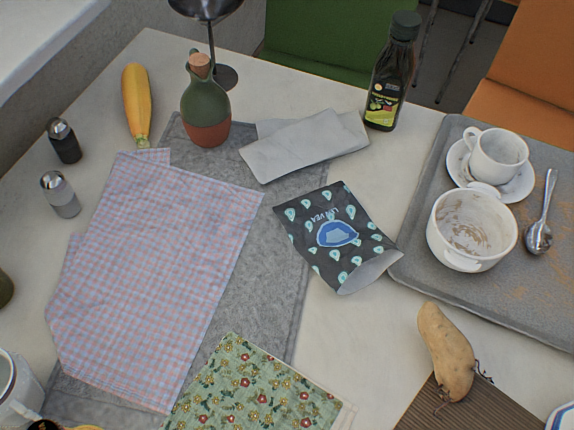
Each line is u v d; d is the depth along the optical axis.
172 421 0.565
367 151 0.824
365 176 0.793
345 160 0.811
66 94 1.038
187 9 0.799
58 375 0.592
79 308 0.636
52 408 0.570
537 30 1.219
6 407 0.501
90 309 0.640
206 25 0.791
